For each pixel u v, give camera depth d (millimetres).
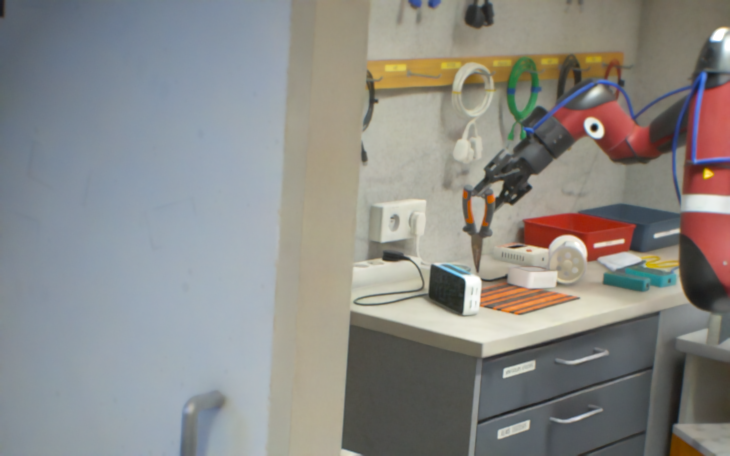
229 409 1927
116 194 1981
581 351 3696
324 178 1964
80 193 2017
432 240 4046
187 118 1895
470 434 3425
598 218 4387
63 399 2092
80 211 2021
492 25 4053
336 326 2039
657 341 3956
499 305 3670
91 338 2044
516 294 3787
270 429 1901
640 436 3988
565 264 3929
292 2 1783
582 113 3568
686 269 3233
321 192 1965
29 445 2144
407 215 3883
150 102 1925
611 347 3794
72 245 2039
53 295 2073
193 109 1888
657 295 3909
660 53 4551
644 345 3911
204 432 1956
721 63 3210
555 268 3944
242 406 1914
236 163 1863
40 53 2021
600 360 3768
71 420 2089
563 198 4457
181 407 1972
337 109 1956
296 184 1848
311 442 2048
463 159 3956
